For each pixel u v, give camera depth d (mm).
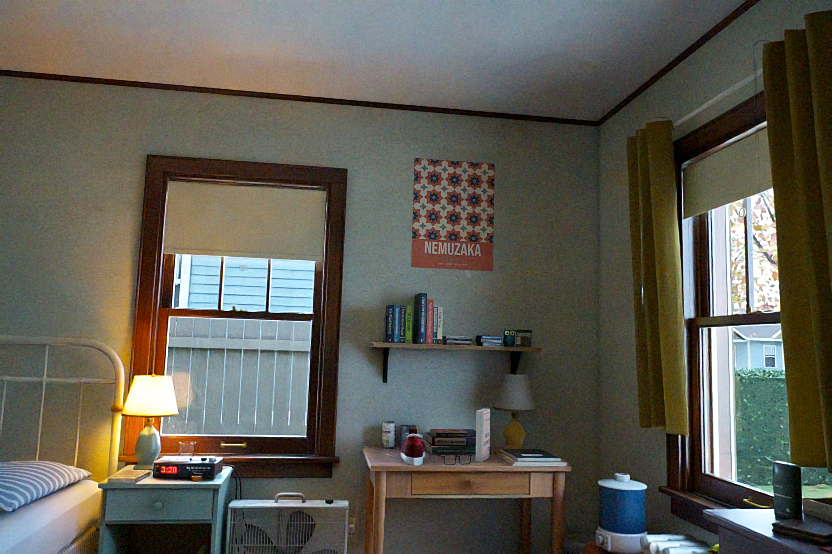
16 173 2945
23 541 2024
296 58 2758
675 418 2394
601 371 3234
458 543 3062
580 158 3369
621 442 2987
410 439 2572
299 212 3122
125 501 2483
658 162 2512
